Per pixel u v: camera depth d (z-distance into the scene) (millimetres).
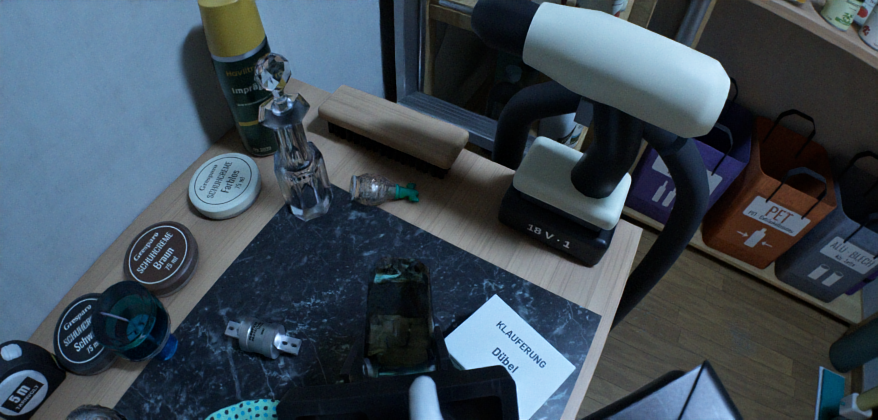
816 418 1099
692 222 466
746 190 1209
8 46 233
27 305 319
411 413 71
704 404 85
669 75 260
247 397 324
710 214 1461
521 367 312
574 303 394
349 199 452
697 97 256
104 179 369
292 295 384
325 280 395
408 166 484
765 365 1232
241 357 344
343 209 444
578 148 1077
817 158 1262
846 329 1303
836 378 1168
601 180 357
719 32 1249
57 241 337
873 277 1214
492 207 457
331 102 483
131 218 418
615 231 446
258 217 433
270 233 421
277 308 375
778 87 1252
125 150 381
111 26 313
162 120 411
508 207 417
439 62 1005
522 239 435
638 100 276
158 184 439
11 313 303
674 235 494
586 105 327
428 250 421
